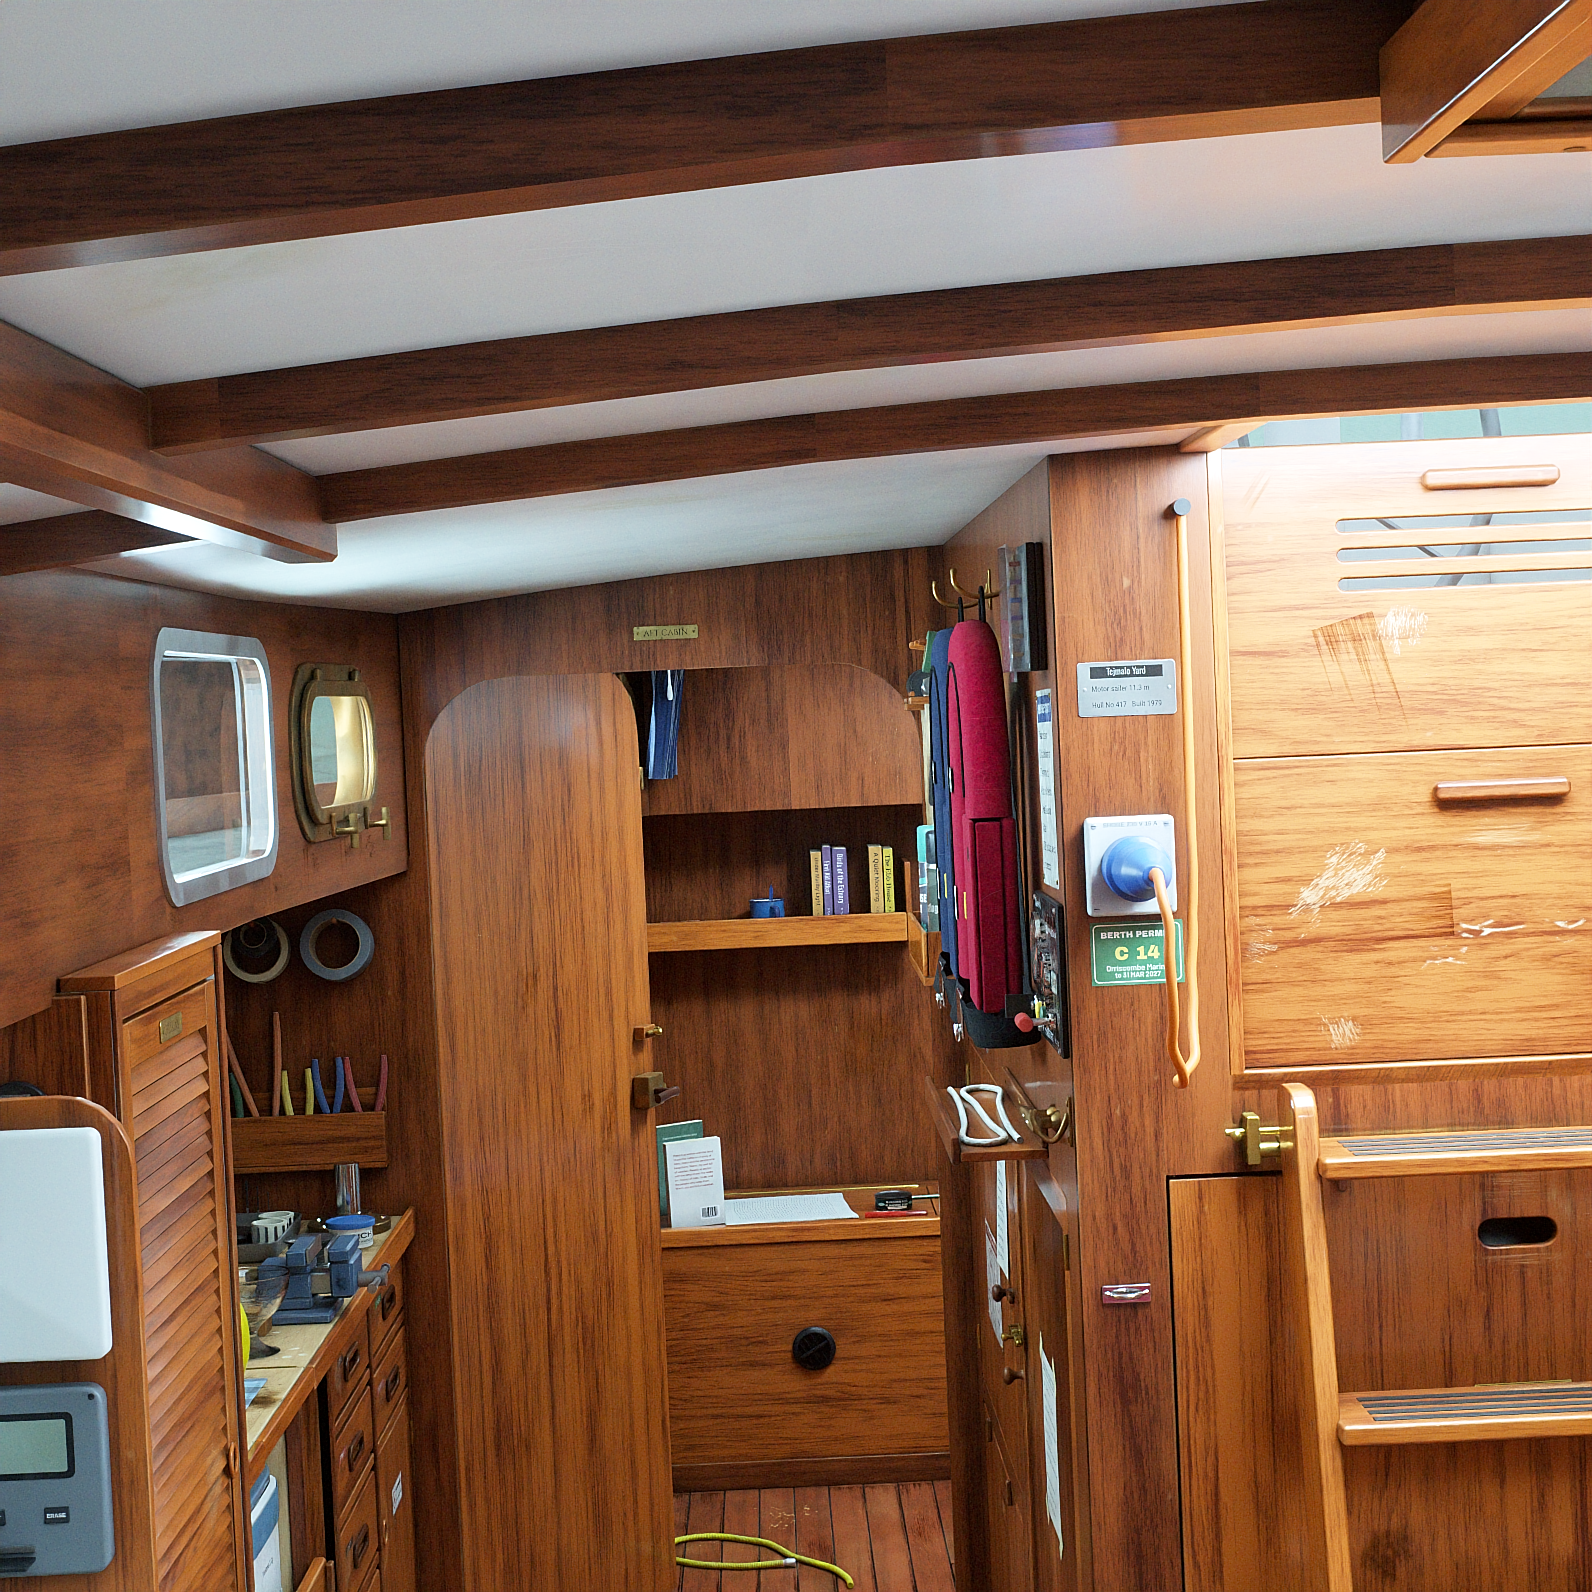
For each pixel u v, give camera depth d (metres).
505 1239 4.606
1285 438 3.660
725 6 0.861
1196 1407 2.793
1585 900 2.790
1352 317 1.547
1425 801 2.785
